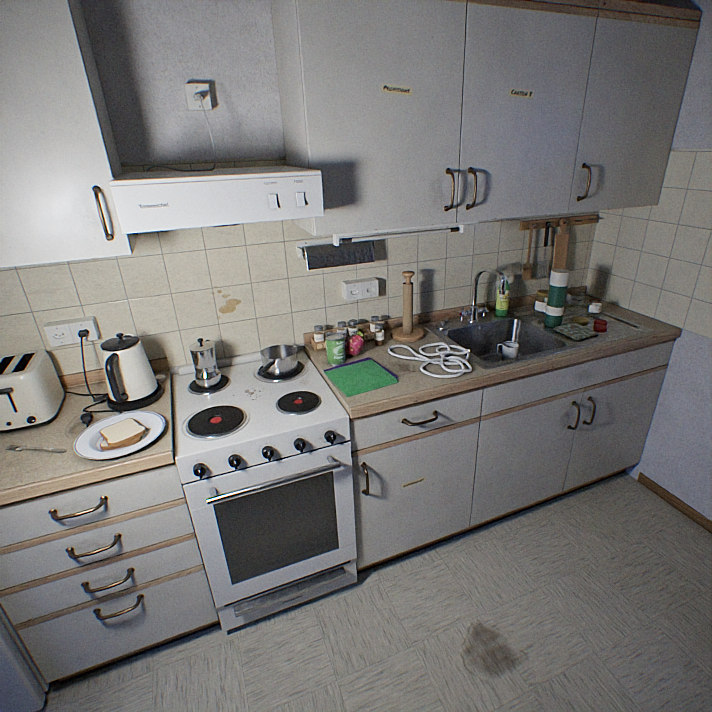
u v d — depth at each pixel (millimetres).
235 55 1488
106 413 1511
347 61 1329
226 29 1451
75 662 1498
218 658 1656
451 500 1926
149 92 1439
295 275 1867
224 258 1730
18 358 1479
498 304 2229
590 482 2431
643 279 2207
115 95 1409
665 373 2191
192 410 1570
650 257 2150
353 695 1534
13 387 1369
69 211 1211
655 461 2338
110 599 1451
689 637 1682
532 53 1542
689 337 2049
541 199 1797
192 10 1399
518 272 2320
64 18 1059
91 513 1312
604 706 1484
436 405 1675
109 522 1343
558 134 1710
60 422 1467
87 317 1615
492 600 1841
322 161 1415
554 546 2078
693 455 2138
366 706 1503
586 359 1880
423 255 2064
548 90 1621
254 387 1710
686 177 1926
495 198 1713
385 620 1775
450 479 1869
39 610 1370
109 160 1217
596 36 1611
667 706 1479
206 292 1754
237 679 1589
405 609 1815
